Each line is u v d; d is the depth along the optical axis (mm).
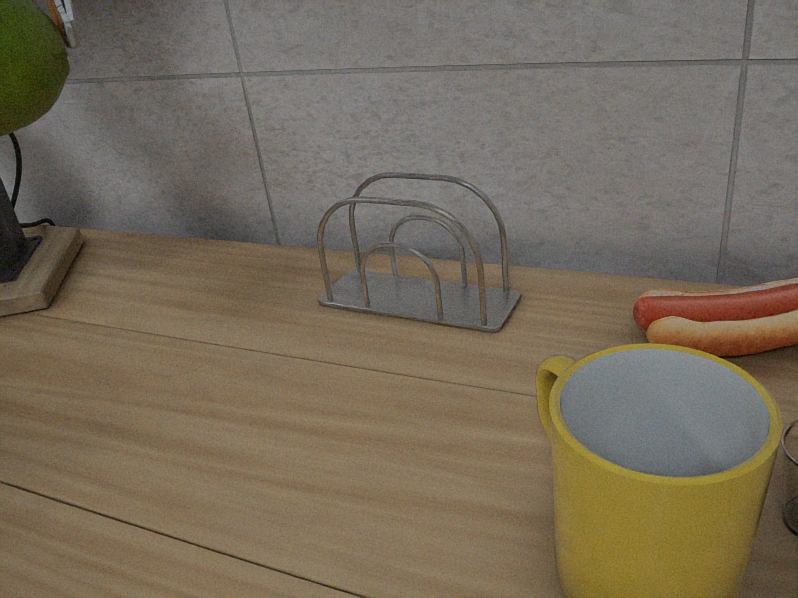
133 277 633
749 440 270
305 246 683
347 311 535
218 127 652
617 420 309
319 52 572
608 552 255
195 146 675
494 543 330
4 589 340
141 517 372
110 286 623
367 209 632
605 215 545
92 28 653
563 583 295
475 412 415
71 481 403
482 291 474
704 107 477
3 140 783
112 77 673
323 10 552
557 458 263
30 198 815
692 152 495
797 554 304
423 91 553
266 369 480
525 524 338
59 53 259
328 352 489
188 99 650
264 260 631
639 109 495
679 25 457
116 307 586
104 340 541
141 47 641
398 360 470
